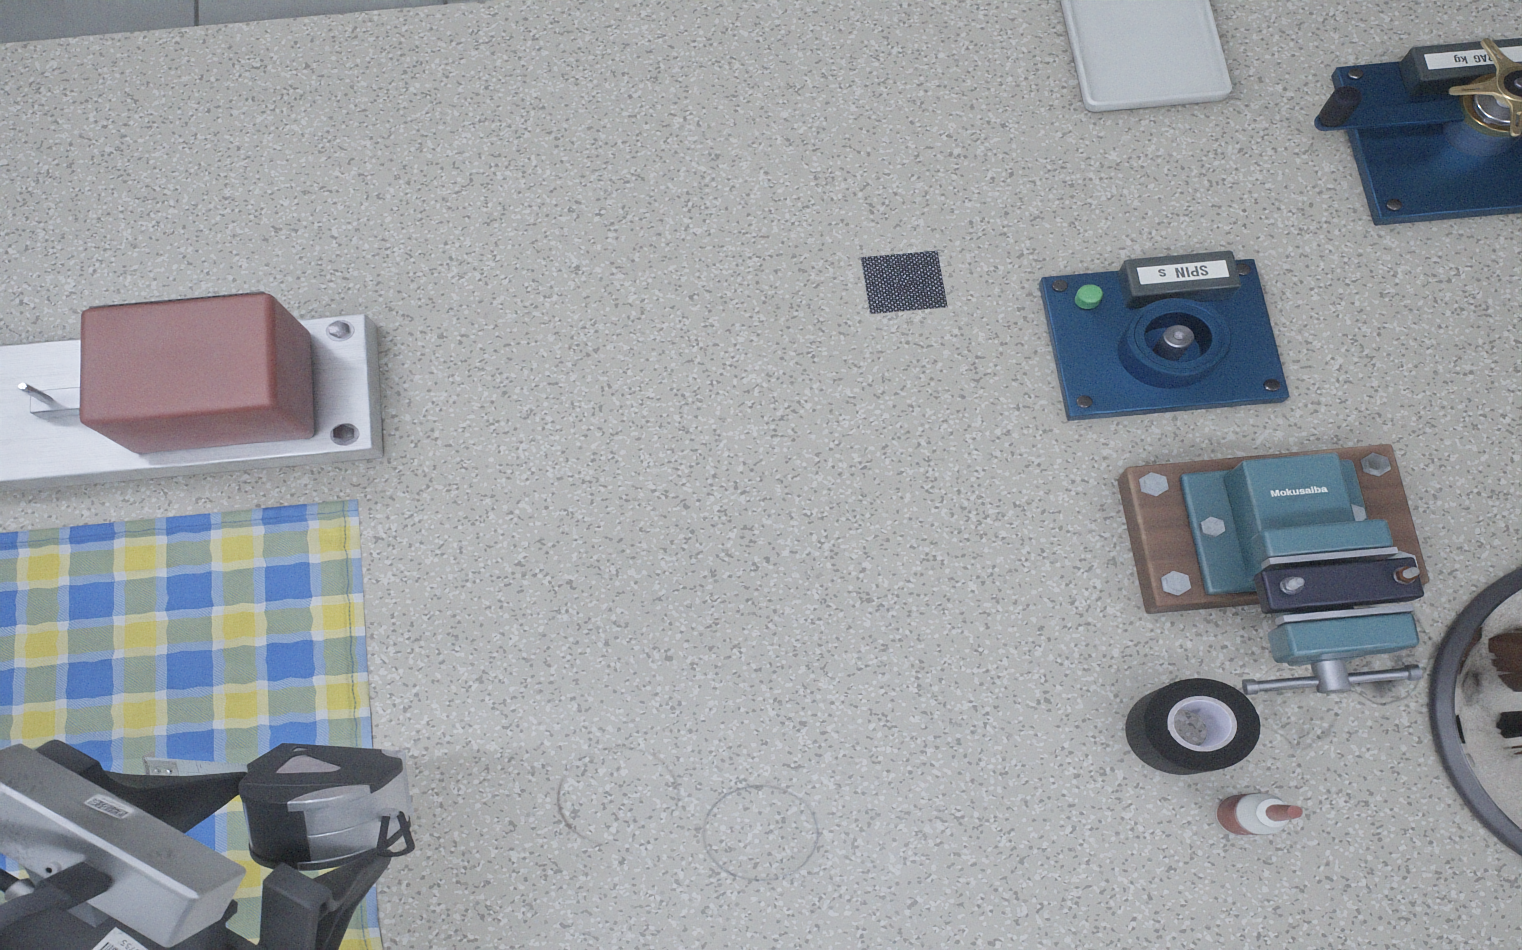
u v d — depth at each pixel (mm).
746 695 825
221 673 836
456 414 881
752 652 832
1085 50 943
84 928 495
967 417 872
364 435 855
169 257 918
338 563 854
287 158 937
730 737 818
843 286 900
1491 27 944
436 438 877
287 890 499
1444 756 797
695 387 882
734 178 925
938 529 851
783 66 949
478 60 956
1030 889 789
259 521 863
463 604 845
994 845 796
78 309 909
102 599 851
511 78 951
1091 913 784
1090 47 943
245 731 825
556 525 858
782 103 940
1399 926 778
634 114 941
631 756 816
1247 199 911
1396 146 906
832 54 950
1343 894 784
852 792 807
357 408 860
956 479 860
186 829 612
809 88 943
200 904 449
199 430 818
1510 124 846
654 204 920
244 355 799
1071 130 929
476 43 960
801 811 804
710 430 874
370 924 791
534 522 859
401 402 884
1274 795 801
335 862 602
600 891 794
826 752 814
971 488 858
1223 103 932
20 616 849
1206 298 871
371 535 859
